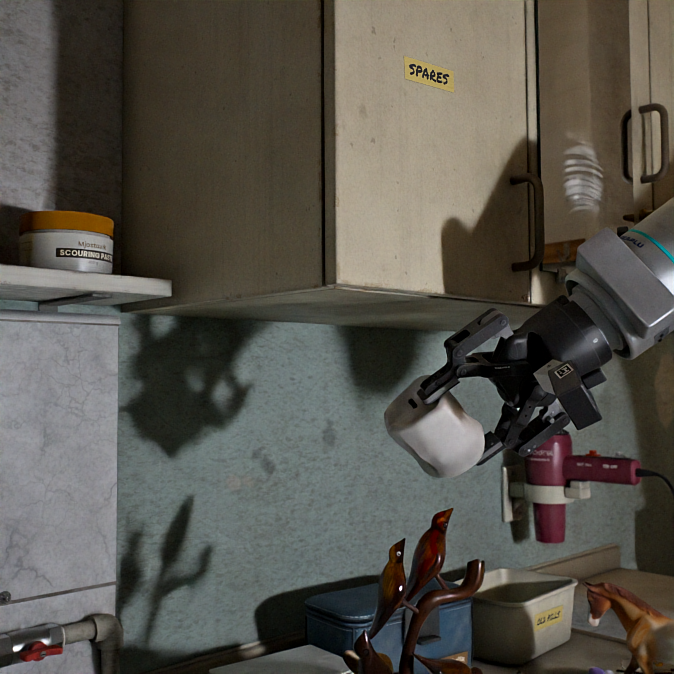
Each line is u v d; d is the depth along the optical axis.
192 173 0.902
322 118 0.754
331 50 0.747
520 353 0.761
